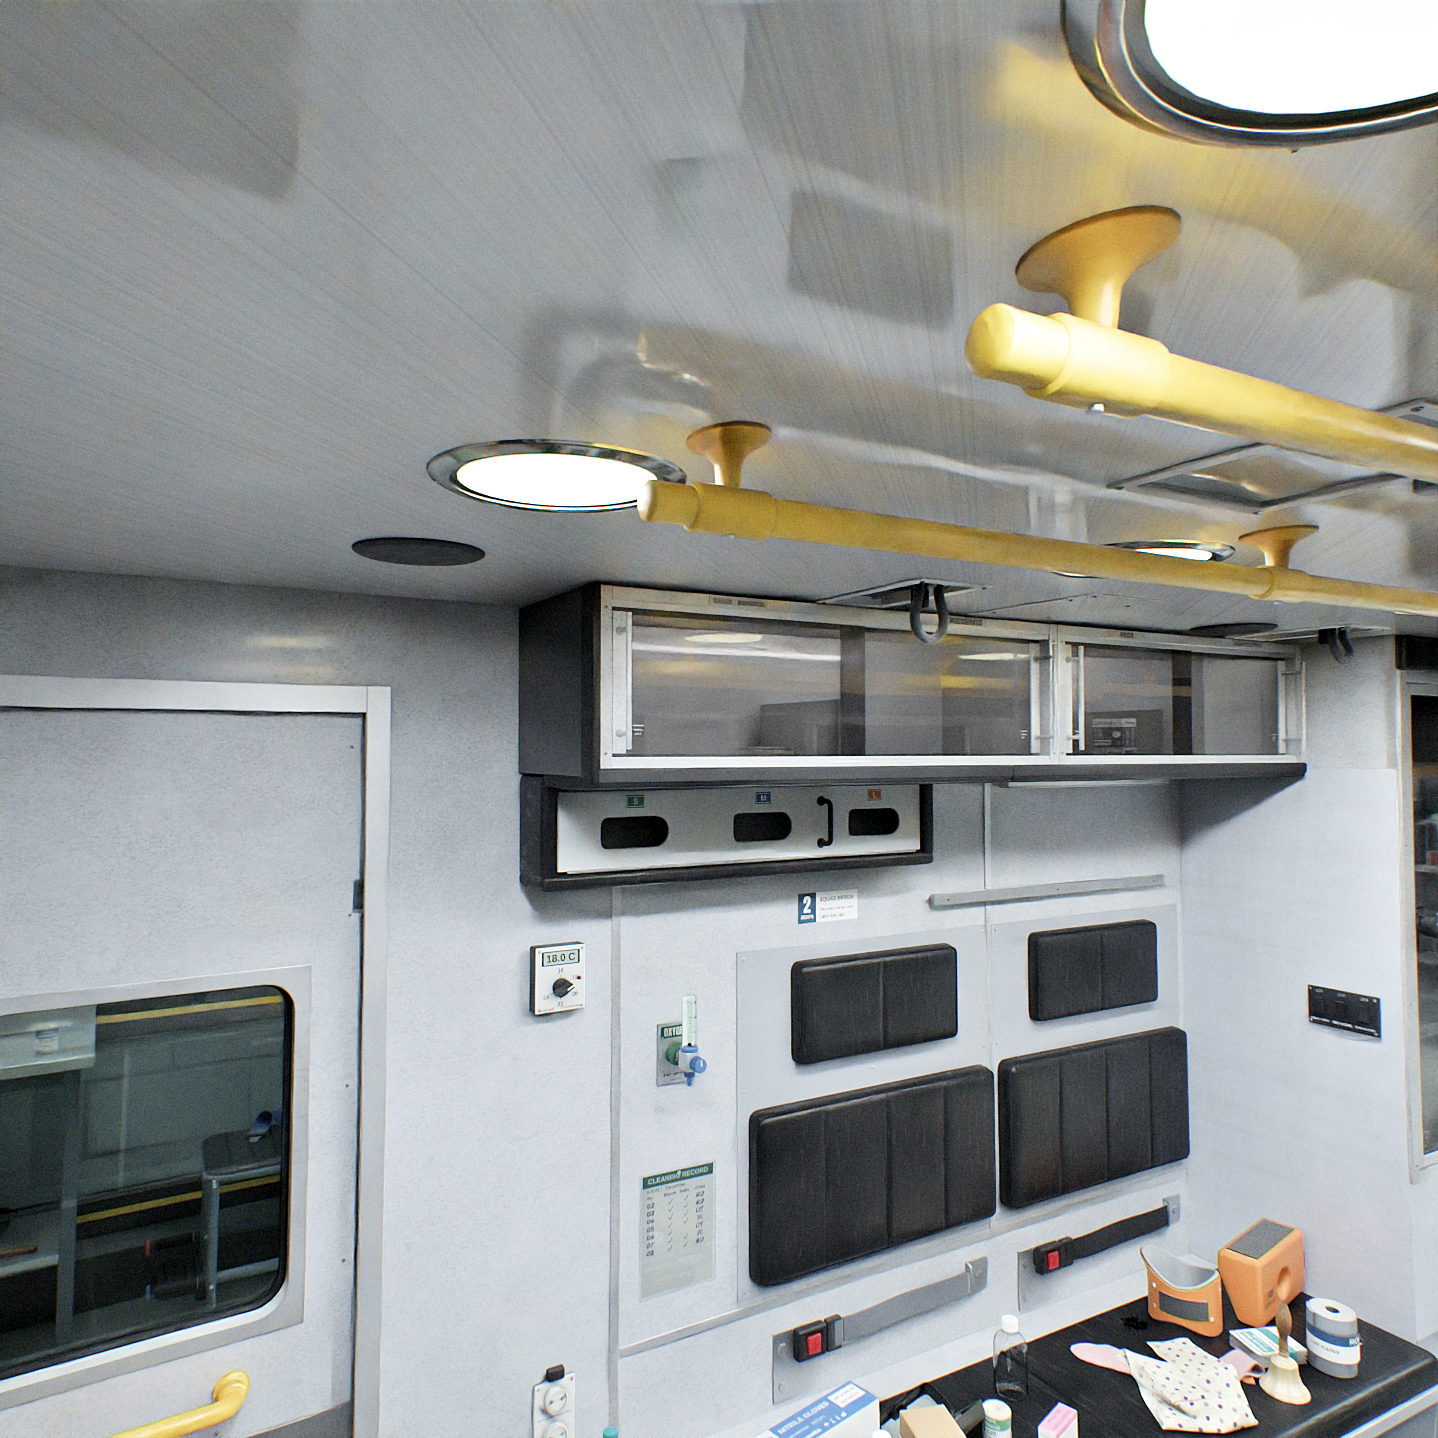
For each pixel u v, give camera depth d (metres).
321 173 0.459
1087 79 0.390
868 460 0.900
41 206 0.492
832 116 0.417
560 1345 1.804
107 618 1.484
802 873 2.083
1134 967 2.525
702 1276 1.946
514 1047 1.771
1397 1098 2.245
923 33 0.371
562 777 1.607
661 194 0.474
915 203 0.482
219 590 1.556
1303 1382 2.042
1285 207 0.491
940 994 2.211
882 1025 2.132
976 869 2.324
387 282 0.563
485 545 1.269
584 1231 1.830
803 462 0.905
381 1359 1.654
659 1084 1.903
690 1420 1.928
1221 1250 2.271
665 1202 1.910
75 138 0.438
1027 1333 2.284
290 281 0.563
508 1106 1.764
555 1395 1.782
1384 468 0.658
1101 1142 2.442
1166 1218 2.592
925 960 2.193
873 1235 2.097
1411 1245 2.224
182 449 0.875
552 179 0.462
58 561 1.393
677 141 0.434
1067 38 0.370
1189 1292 2.180
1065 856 2.469
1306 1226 2.409
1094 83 0.390
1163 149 0.443
